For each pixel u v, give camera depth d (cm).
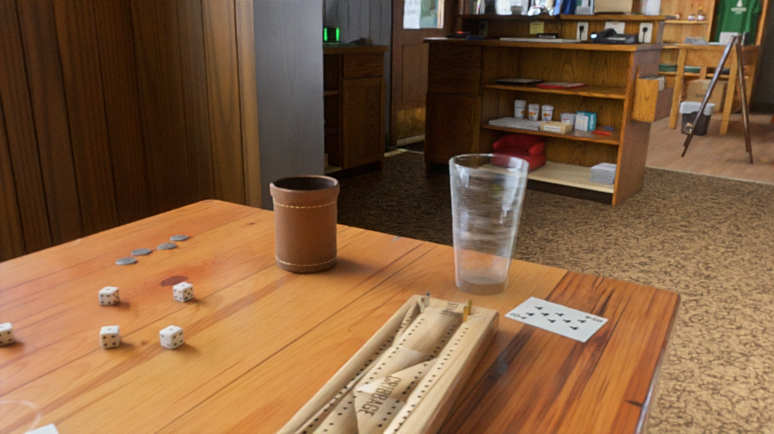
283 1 198.0
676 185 436.3
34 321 64.3
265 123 201.8
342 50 398.7
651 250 308.9
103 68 224.9
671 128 675.6
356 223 343.6
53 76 211.8
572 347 60.8
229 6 195.6
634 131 383.3
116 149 234.7
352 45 426.0
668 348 64.6
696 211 375.4
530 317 66.7
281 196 74.8
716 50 634.6
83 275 76.0
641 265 289.4
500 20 453.8
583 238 324.9
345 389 49.3
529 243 316.3
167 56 221.1
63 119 217.2
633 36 378.1
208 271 77.8
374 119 443.6
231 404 51.0
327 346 60.3
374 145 449.2
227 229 93.5
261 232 92.4
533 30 440.2
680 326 230.9
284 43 201.7
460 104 429.5
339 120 416.9
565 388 53.9
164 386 53.3
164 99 228.0
